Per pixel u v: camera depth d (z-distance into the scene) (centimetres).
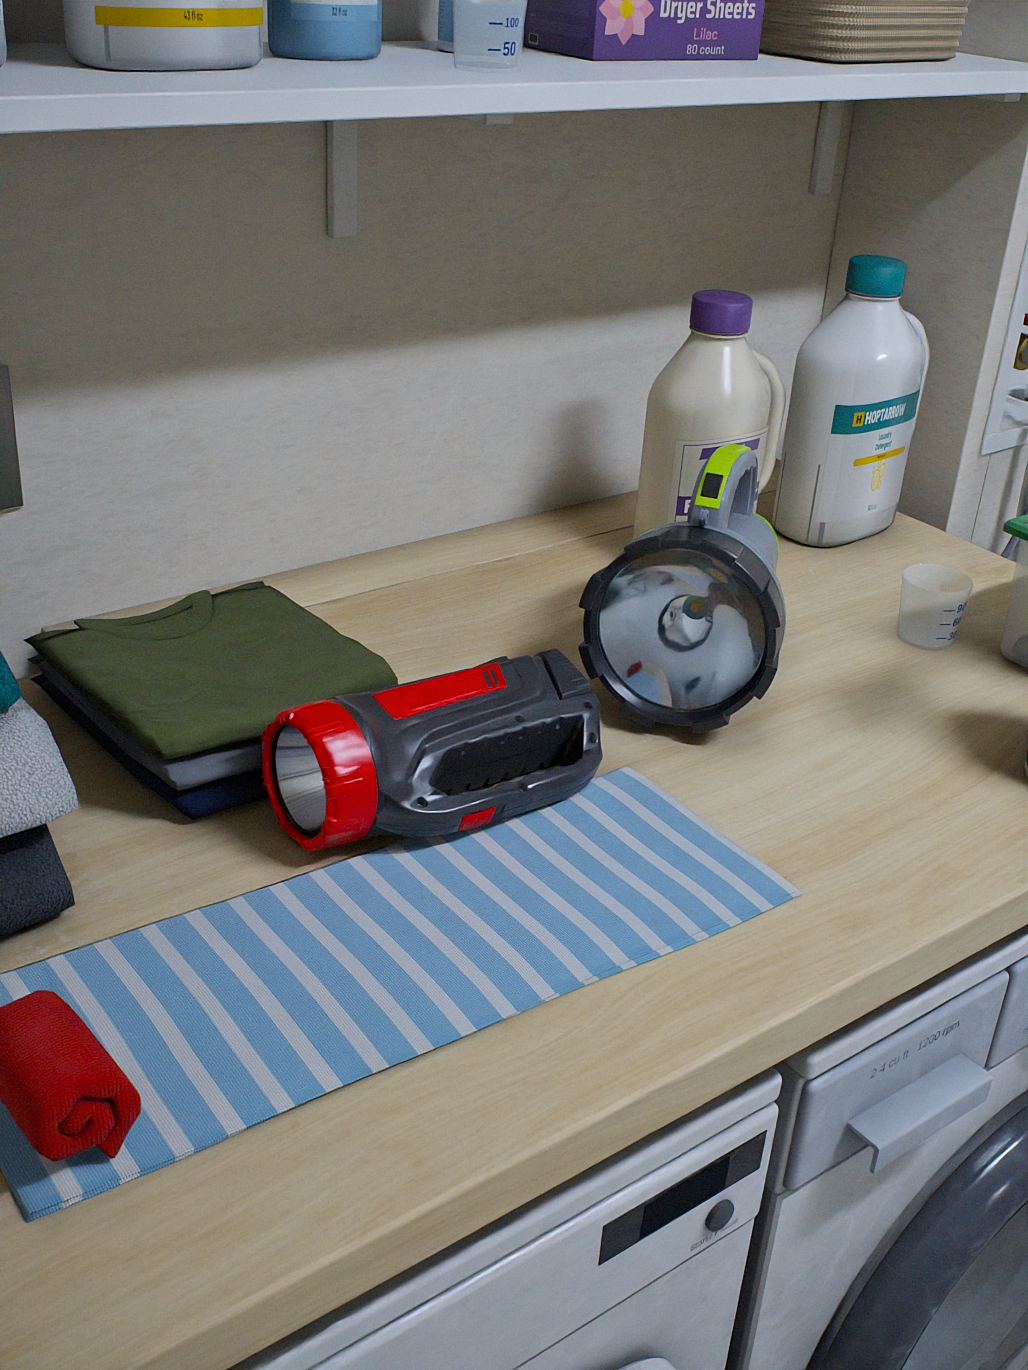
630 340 146.7
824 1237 103.5
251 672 104.4
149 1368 62.5
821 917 91.9
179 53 90.9
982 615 133.1
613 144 135.2
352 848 95.4
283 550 131.9
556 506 150.1
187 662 105.9
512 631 124.6
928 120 145.1
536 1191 75.2
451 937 87.6
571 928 88.9
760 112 144.5
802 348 139.0
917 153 147.1
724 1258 95.2
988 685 121.1
